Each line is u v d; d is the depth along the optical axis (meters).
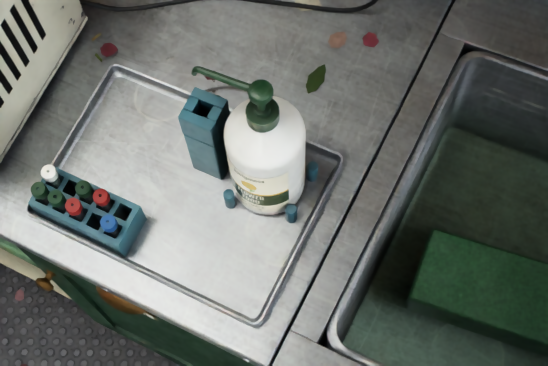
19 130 1.153
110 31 1.198
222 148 1.024
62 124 1.163
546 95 1.090
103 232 1.044
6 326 2.021
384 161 1.063
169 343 1.602
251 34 1.156
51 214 1.064
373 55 1.113
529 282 1.077
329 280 1.026
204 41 1.165
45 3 1.074
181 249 1.069
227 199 1.044
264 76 1.131
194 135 0.987
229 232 1.065
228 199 1.043
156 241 1.078
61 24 1.133
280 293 1.032
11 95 1.095
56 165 1.131
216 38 1.163
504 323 1.066
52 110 1.173
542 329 1.055
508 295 1.076
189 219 1.080
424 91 1.083
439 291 1.094
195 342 1.393
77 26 1.175
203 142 0.996
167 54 1.169
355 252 1.032
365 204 1.049
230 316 1.027
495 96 1.150
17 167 1.154
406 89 1.090
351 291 1.017
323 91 1.109
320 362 0.997
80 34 1.205
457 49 1.094
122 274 1.077
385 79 1.099
